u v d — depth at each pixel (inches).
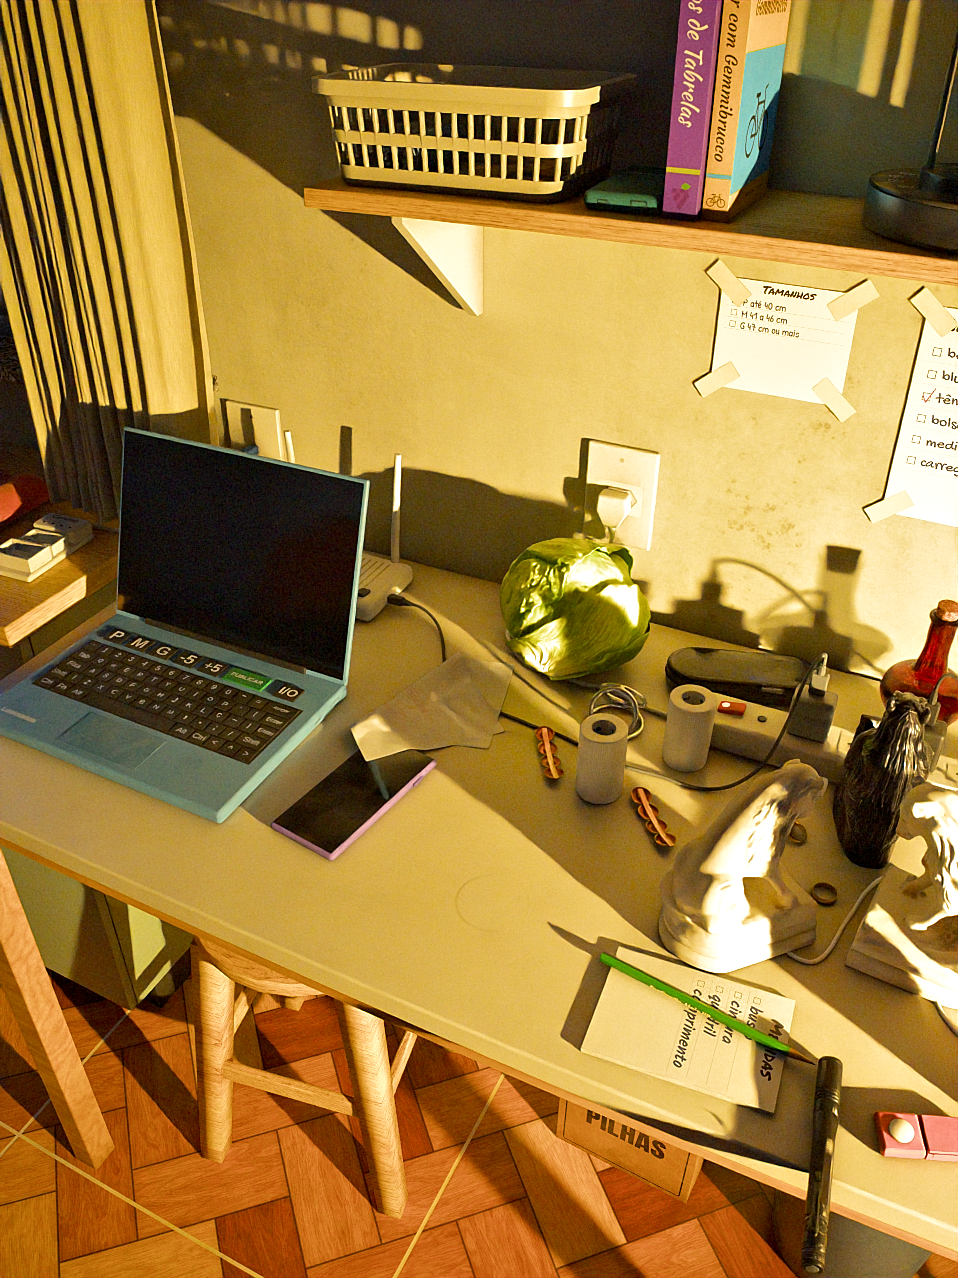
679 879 31.36
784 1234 50.84
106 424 47.70
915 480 39.49
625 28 36.03
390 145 34.69
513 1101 59.42
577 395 44.29
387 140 34.65
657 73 36.33
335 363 49.10
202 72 44.35
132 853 35.71
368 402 49.39
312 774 39.19
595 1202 54.41
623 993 30.80
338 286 46.86
